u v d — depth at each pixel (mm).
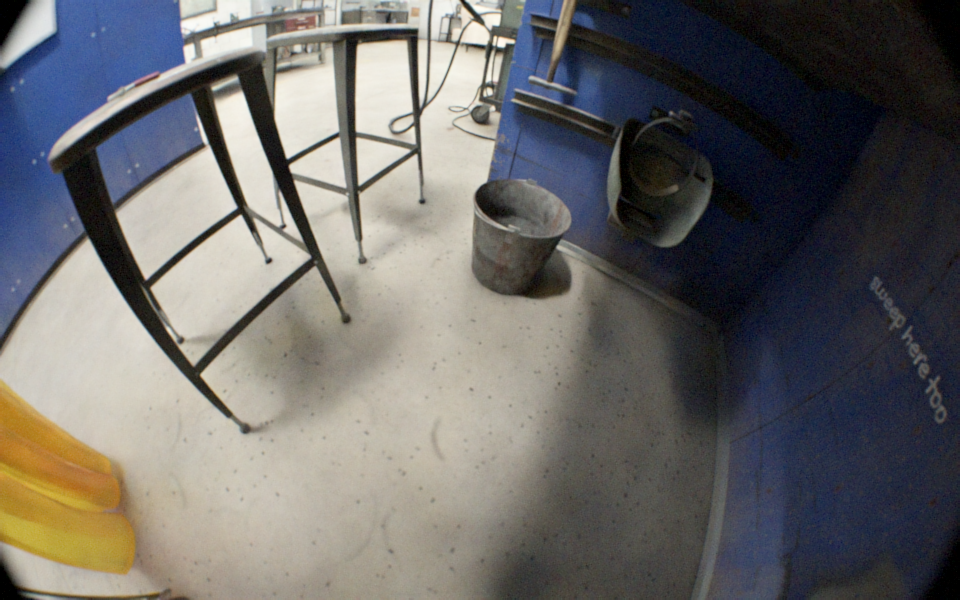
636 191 699
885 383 183
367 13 4425
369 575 385
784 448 404
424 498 499
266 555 354
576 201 891
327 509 447
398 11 5079
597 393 698
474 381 673
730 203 621
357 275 808
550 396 677
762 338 645
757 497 407
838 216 393
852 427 236
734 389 693
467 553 443
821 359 388
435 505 494
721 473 572
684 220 575
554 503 523
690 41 424
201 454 430
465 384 665
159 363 511
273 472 462
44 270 414
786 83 340
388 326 725
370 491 488
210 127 403
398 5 5151
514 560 443
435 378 662
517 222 897
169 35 587
